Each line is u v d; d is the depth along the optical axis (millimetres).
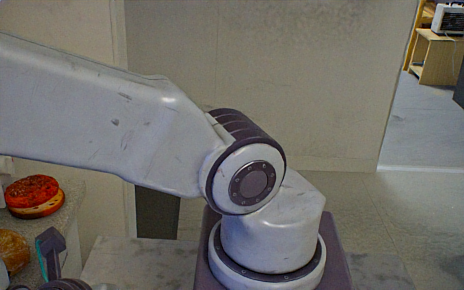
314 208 447
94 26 1050
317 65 2562
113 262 796
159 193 2578
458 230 2448
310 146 2815
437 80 4277
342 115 2714
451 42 4104
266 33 2471
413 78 4422
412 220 2500
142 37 2475
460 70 3881
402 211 2565
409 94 4066
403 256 2249
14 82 284
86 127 318
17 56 280
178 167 365
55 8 1031
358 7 2412
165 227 2328
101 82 309
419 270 2173
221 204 391
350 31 2472
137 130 336
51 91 296
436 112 3757
